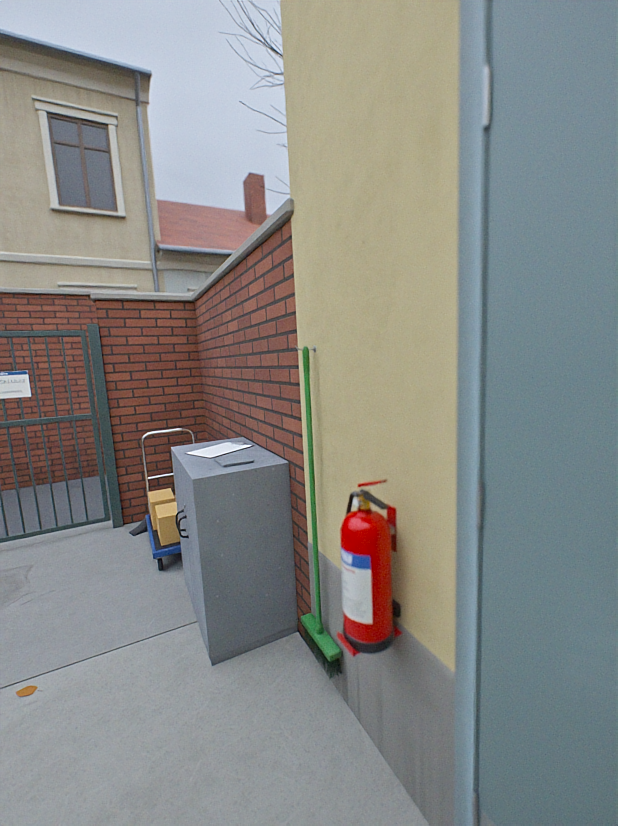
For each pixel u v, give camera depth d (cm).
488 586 84.9
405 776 121.2
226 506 170.4
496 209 73.5
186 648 187.5
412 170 91.1
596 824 69.0
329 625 160.1
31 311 449.3
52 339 461.4
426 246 89.8
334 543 148.5
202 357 340.0
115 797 123.8
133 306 324.5
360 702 142.9
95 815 119.1
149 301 329.7
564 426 66.5
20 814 120.4
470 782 95.3
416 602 107.3
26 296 445.7
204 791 124.3
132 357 328.3
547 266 66.1
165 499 286.8
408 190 93.0
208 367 322.0
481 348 79.6
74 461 485.5
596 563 64.2
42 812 120.6
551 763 75.7
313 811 117.4
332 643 154.2
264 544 180.9
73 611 220.6
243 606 179.3
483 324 78.6
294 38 134.2
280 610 188.7
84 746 141.1
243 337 225.7
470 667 91.1
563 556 69.1
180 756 135.8
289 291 161.3
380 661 127.2
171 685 166.2
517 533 77.0
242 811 118.3
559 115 61.9
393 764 126.8
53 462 475.3
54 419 305.7
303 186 139.9
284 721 147.1
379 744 133.6
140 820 117.2
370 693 135.4
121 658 183.1
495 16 69.6
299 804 119.4
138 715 152.6
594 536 64.0
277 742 139.2
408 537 107.4
